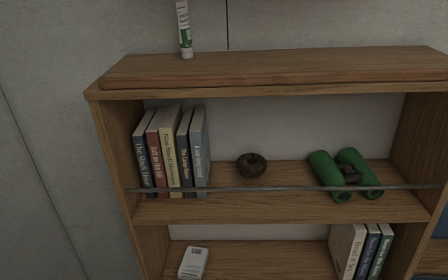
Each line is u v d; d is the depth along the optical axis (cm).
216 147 80.6
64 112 78.0
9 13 65.4
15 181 79.2
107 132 54.1
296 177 75.1
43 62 71.1
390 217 62.3
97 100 50.6
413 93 67.9
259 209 66.0
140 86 48.0
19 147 81.1
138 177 69.9
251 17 64.4
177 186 68.3
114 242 104.0
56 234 96.8
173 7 63.9
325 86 47.0
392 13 62.9
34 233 86.1
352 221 63.1
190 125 62.8
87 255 108.4
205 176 67.5
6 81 73.9
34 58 70.6
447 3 61.6
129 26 66.2
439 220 82.8
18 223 79.9
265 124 76.5
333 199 67.8
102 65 71.1
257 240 98.7
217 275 88.2
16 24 66.6
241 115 75.3
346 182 68.0
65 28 66.8
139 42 68.0
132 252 106.4
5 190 75.7
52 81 73.5
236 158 82.3
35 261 86.1
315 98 72.3
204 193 69.2
